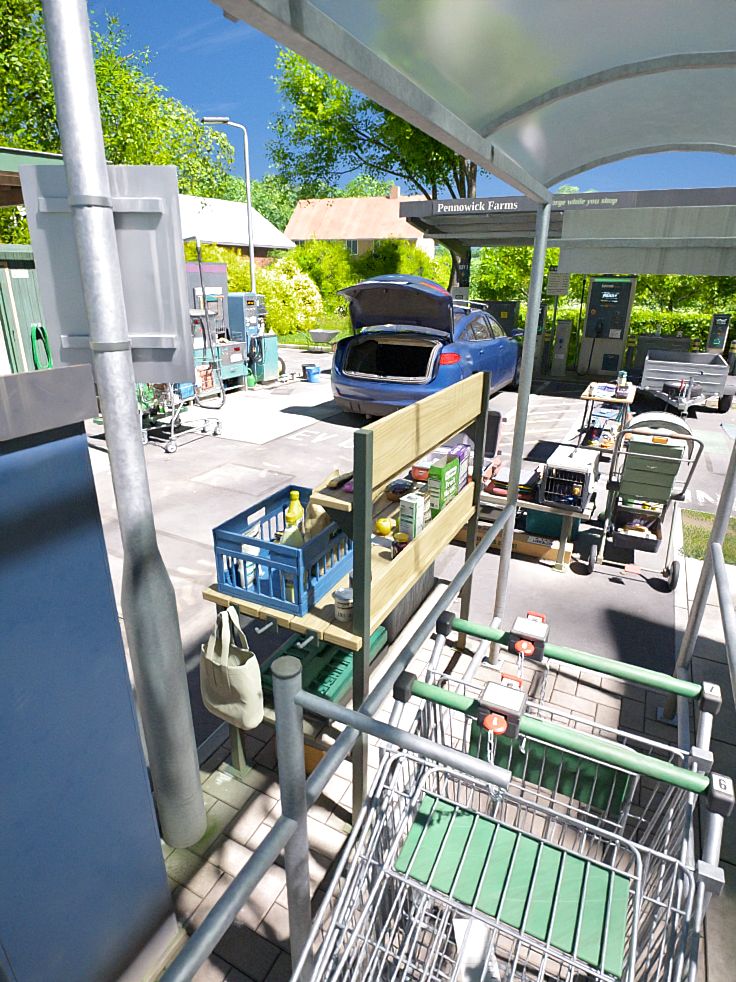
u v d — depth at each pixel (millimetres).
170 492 4907
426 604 2612
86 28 1087
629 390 5386
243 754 2125
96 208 1180
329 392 9280
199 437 6600
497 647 2704
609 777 1112
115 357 1291
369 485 1457
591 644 2912
